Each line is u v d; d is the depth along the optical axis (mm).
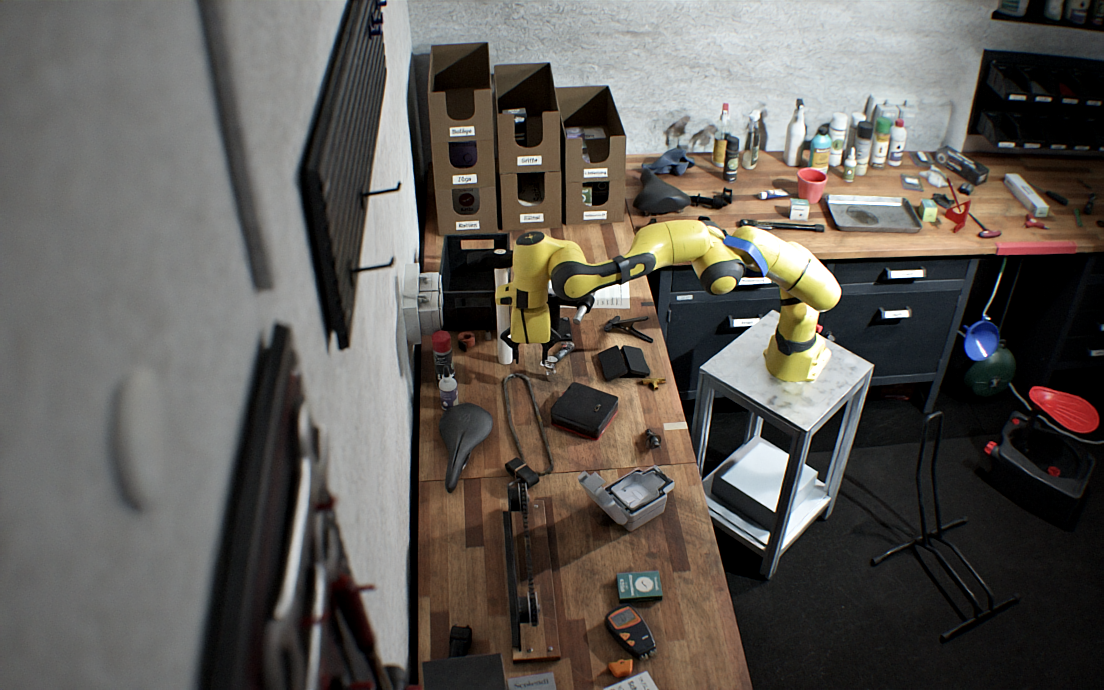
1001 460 3277
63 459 445
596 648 1973
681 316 3255
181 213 670
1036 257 3208
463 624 2023
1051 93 3320
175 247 654
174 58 647
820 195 3300
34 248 422
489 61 3000
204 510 685
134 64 563
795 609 3000
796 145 3458
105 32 510
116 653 484
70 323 464
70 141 465
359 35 1547
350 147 1413
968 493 3350
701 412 2920
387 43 2343
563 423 2464
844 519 3284
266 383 848
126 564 517
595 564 2146
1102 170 3604
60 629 416
